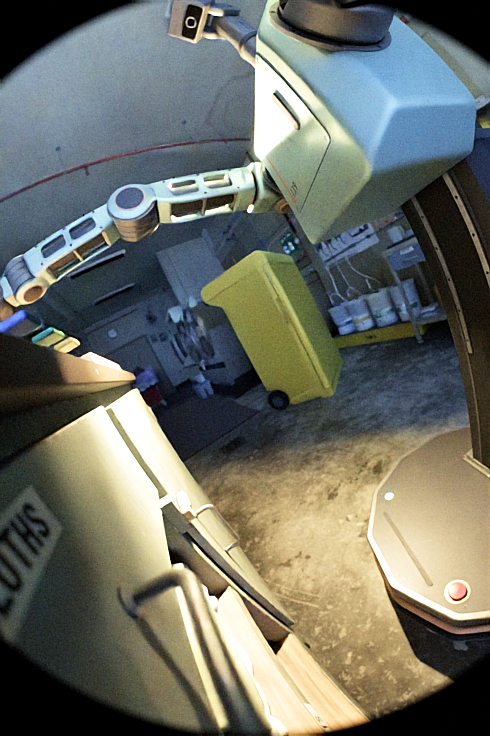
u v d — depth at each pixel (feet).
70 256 1.203
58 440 0.396
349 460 3.645
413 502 1.545
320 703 0.592
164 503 1.000
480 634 0.584
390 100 0.399
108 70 3.119
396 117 0.433
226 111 6.650
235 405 9.885
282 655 1.023
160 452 1.739
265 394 9.463
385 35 0.327
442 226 0.980
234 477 4.820
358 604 1.496
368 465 3.300
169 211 1.378
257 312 6.391
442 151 0.527
